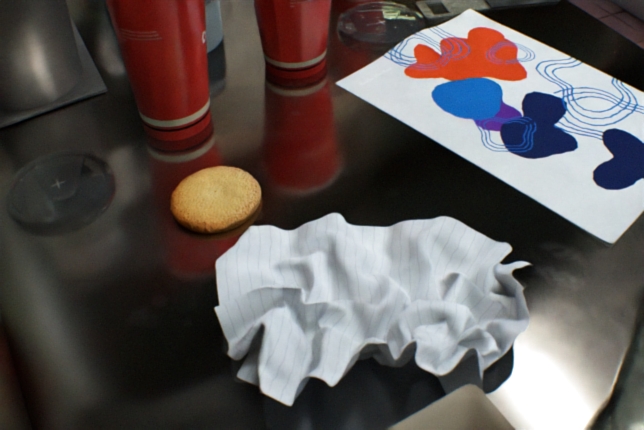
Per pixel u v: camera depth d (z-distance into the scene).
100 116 0.640
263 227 0.517
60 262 0.507
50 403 0.419
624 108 0.633
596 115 0.624
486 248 0.492
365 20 0.756
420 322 0.431
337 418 0.412
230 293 0.476
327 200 0.550
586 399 0.414
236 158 0.590
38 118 0.642
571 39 0.725
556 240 0.513
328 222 0.512
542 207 0.539
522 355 0.441
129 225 0.534
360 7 0.778
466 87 0.657
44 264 0.506
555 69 0.681
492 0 0.780
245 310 0.451
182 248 0.516
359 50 0.710
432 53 0.700
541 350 0.443
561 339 0.448
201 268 0.502
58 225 0.536
